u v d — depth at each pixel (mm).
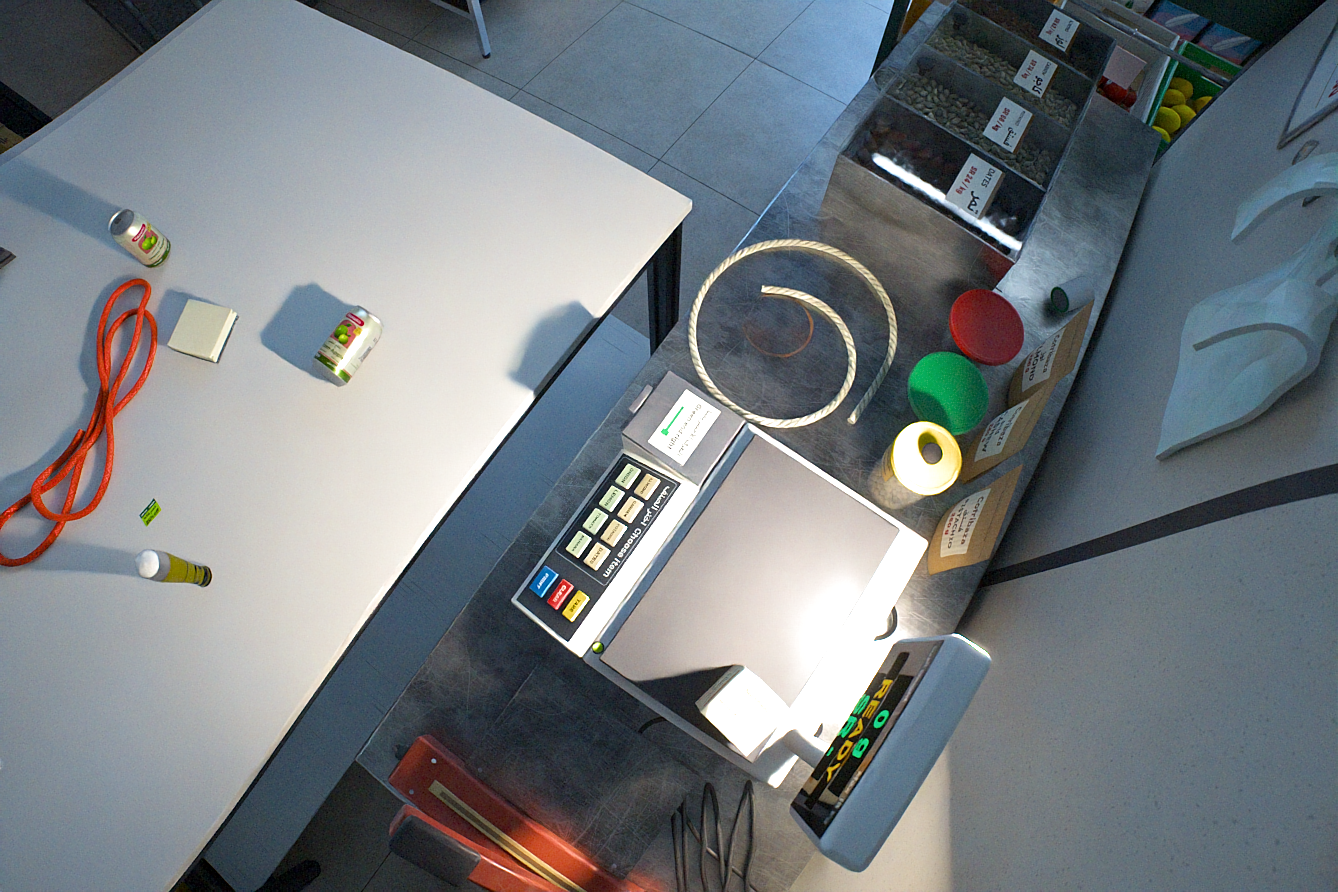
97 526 917
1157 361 753
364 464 961
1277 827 293
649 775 778
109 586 887
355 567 913
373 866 1498
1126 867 351
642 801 767
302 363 1011
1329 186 446
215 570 903
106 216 1112
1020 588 796
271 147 1156
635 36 2377
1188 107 1370
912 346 992
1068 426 963
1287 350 458
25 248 1087
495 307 1043
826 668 754
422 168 1130
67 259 1080
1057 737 512
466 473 960
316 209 1105
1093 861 377
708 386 958
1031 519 900
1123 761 412
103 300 1050
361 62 1225
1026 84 997
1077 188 1102
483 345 1022
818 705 741
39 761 806
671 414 847
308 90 1203
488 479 1600
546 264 1067
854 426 952
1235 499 460
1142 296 921
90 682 840
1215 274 700
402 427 980
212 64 1242
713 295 1013
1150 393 729
